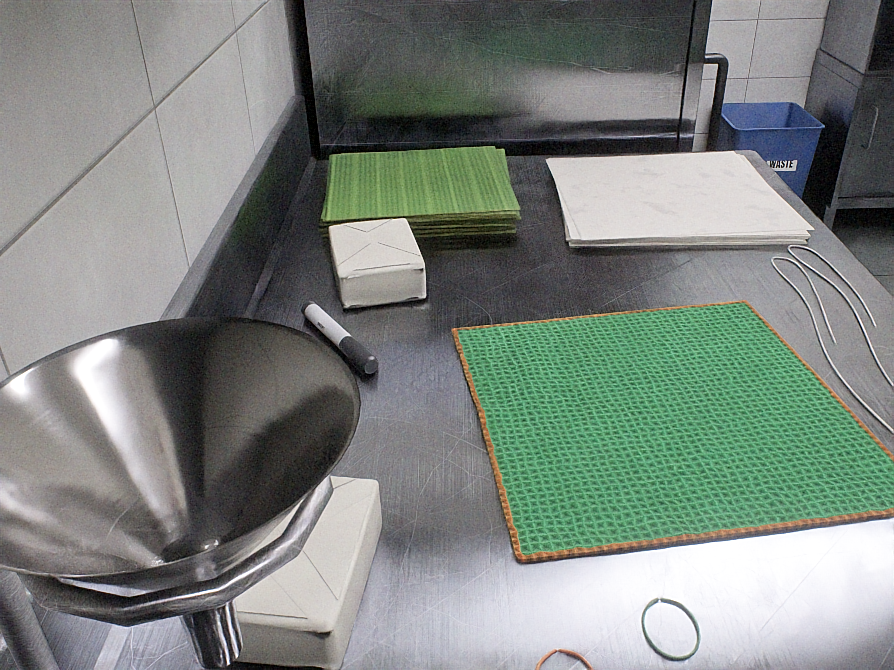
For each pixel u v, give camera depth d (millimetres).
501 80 1233
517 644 504
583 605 528
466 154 1180
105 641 504
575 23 1191
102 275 564
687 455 646
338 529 530
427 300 876
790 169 2796
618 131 1275
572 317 831
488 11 1182
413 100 1249
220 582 228
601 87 1239
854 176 2774
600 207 1047
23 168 465
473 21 1189
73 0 530
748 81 2956
